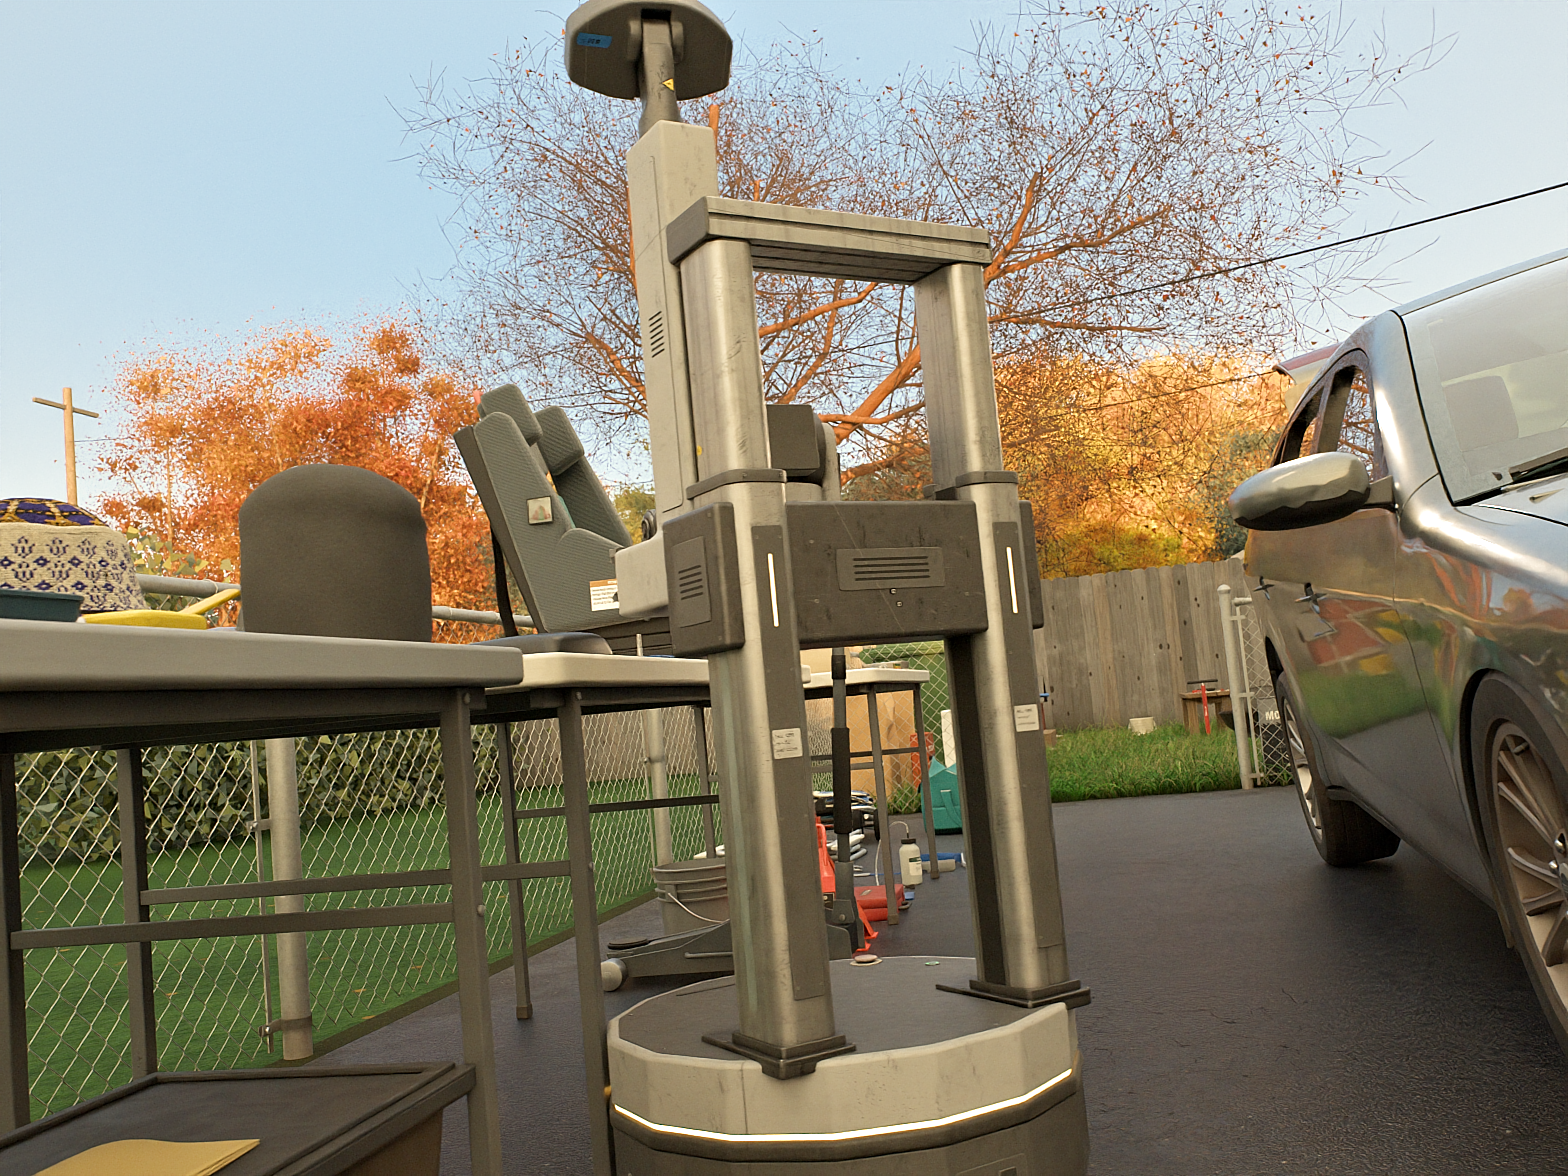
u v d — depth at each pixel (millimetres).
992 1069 1583
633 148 1798
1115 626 15173
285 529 1389
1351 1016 2496
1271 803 6505
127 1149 1192
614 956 3469
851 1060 1537
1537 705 1725
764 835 1561
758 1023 1577
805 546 1635
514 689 1745
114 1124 1330
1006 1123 1579
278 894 1923
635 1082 1665
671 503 1734
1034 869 1730
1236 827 5651
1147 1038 2475
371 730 2617
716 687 1637
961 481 1783
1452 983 2672
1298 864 4446
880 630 1674
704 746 4157
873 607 1673
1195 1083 2176
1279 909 3659
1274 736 7373
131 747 1979
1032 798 1742
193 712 1068
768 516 1604
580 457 3226
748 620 1581
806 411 1903
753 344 1640
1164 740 12060
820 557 1644
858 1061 1537
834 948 3320
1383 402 2651
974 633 1766
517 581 2934
